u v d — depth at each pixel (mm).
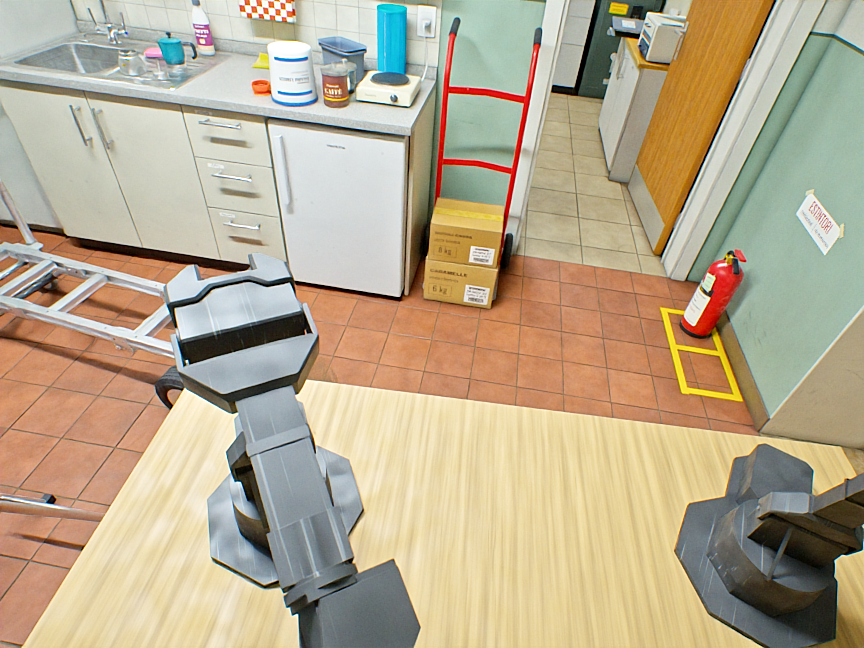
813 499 594
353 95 2102
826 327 1792
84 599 626
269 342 409
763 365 2135
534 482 796
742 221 2513
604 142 4004
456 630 633
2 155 2393
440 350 2299
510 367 2255
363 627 295
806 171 2057
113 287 2439
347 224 2252
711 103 2511
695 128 2656
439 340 2346
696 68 2728
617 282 2796
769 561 646
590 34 4923
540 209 3336
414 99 2125
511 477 799
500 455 827
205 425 825
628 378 2261
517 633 636
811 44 2054
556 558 710
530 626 643
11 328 2191
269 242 2385
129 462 1771
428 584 671
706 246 2709
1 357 2070
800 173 2096
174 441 799
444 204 2395
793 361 1942
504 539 724
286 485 336
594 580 691
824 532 595
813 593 630
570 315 2554
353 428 844
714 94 2490
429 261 2394
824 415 1973
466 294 2491
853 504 533
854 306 1675
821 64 2074
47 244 2645
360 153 2022
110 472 1738
